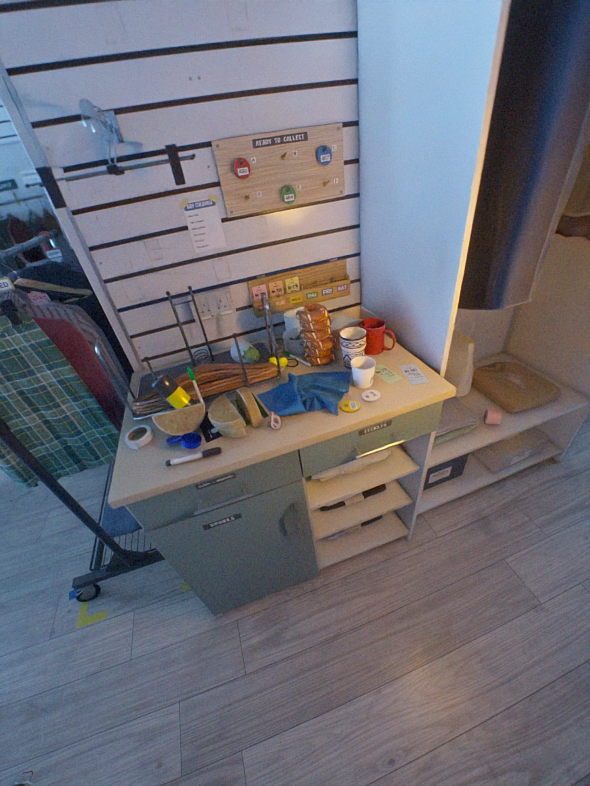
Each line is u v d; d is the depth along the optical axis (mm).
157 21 685
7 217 2797
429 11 587
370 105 843
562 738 849
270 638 1159
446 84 605
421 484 1125
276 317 1201
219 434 812
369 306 1208
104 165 802
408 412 842
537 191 632
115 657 1165
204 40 727
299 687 1032
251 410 803
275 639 1154
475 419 1251
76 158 776
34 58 659
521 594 1153
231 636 1180
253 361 957
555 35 522
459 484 1477
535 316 1490
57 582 1432
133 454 794
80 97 717
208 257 1023
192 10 692
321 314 887
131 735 980
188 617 1252
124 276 977
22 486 1095
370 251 1082
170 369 1098
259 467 783
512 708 915
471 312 1490
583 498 1413
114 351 1452
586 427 1737
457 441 1267
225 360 1094
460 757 852
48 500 1848
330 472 1073
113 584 1397
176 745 950
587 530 1298
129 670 1127
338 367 986
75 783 903
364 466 1112
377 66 770
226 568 1008
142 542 1552
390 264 991
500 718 902
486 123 564
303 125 885
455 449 1236
